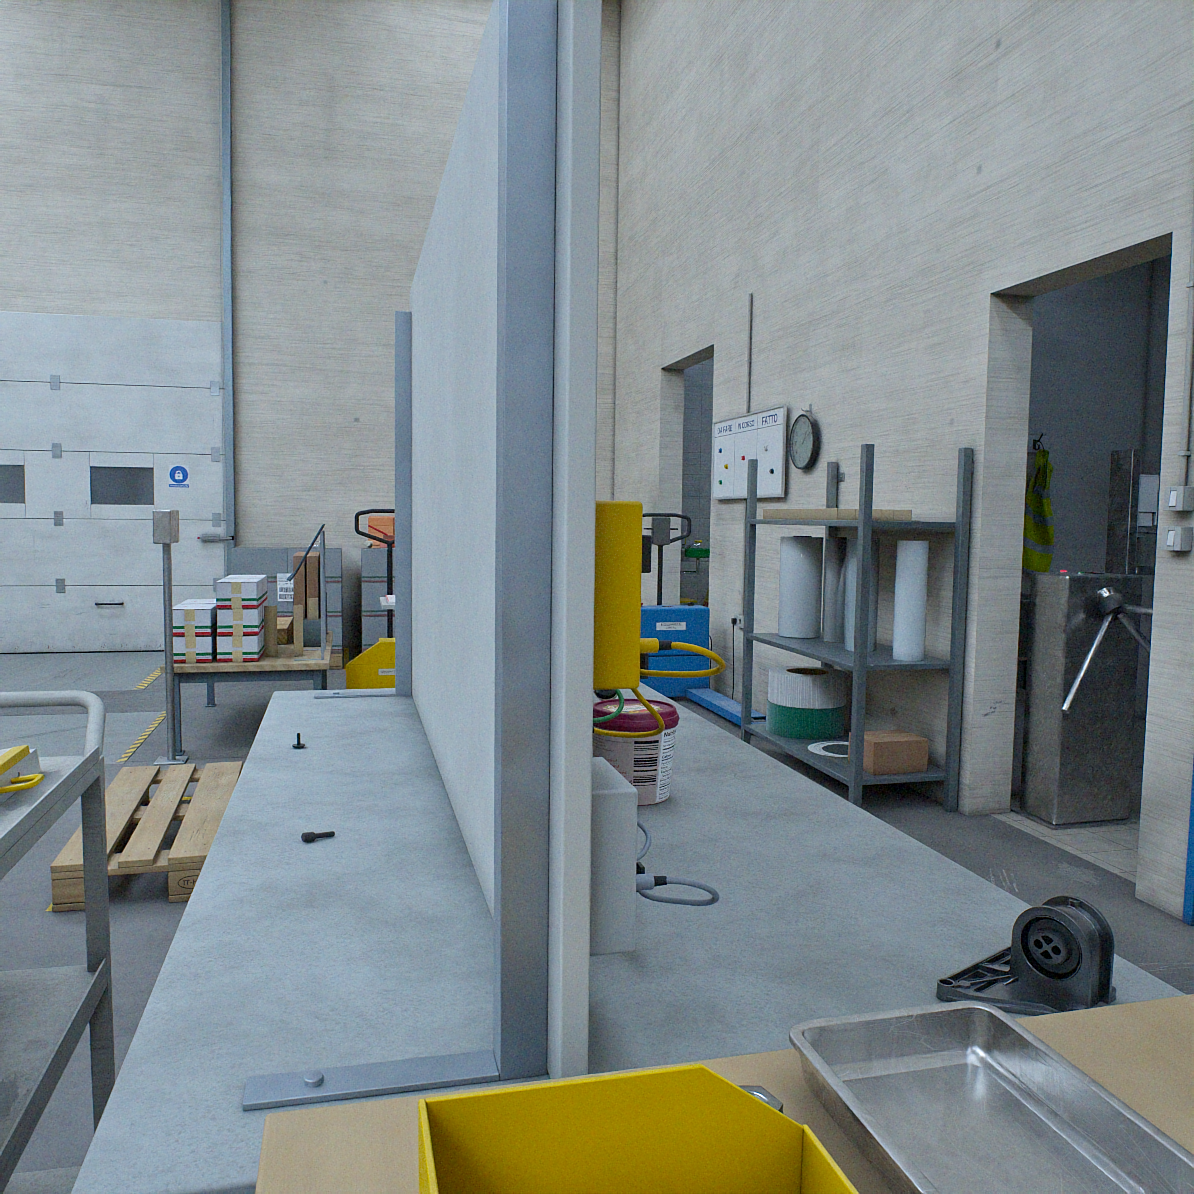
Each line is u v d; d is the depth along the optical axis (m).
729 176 6.503
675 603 8.150
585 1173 0.396
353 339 8.710
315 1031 0.666
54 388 8.090
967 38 3.991
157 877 3.235
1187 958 2.720
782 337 5.734
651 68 8.140
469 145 0.977
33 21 7.906
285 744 1.496
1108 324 5.927
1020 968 0.733
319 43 8.443
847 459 4.999
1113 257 3.315
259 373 8.545
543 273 0.577
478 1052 0.634
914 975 0.761
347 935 0.820
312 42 8.429
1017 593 4.012
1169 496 2.973
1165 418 3.040
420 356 1.634
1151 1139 0.433
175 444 8.353
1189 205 2.940
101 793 1.437
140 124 8.159
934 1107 0.499
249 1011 0.691
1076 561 6.005
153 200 8.231
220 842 1.047
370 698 1.881
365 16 8.514
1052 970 0.718
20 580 8.148
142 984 2.497
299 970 0.756
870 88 4.741
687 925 0.851
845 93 4.980
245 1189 0.514
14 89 7.914
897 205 4.521
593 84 0.541
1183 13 2.947
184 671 4.822
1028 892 3.205
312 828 1.099
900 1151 0.421
